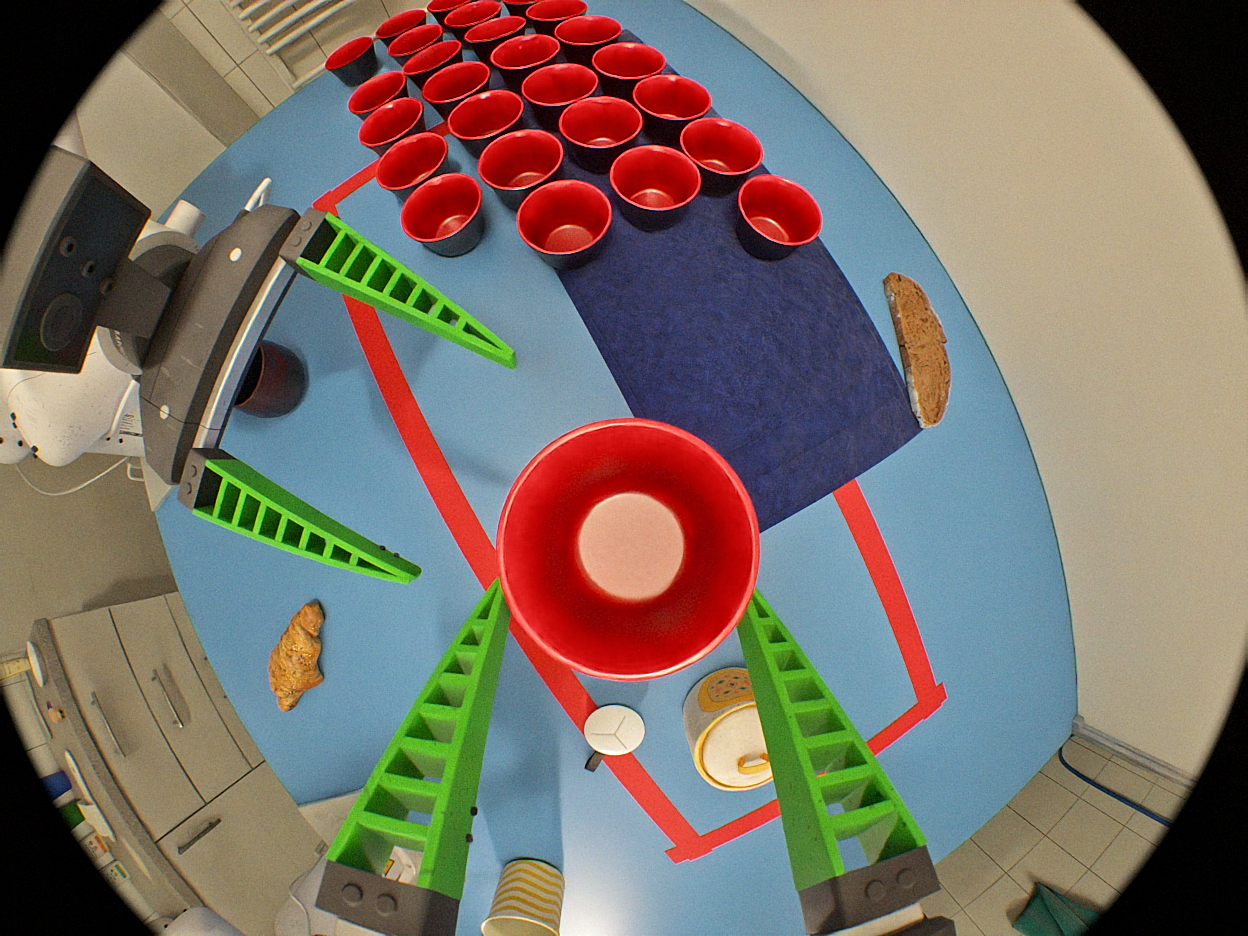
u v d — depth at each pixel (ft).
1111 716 0.964
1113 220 0.519
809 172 1.317
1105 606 1.017
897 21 0.699
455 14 1.174
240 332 0.412
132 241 0.225
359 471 1.263
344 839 0.181
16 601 1.060
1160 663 0.682
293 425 1.267
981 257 1.101
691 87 1.137
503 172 1.217
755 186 1.126
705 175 1.143
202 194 1.316
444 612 1.247
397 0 1.800
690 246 1.283
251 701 1.220
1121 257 0.555
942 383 1.236
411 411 1.270
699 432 1.259
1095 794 1.866
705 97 1.125
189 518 1.249
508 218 1.300
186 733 1.952
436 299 0.466
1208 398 0.404
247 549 1.247
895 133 1.091
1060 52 0.327
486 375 1.277
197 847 1.333
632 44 1.126
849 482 1.269
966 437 1.280
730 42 1.352
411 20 1.216
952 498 1.270
